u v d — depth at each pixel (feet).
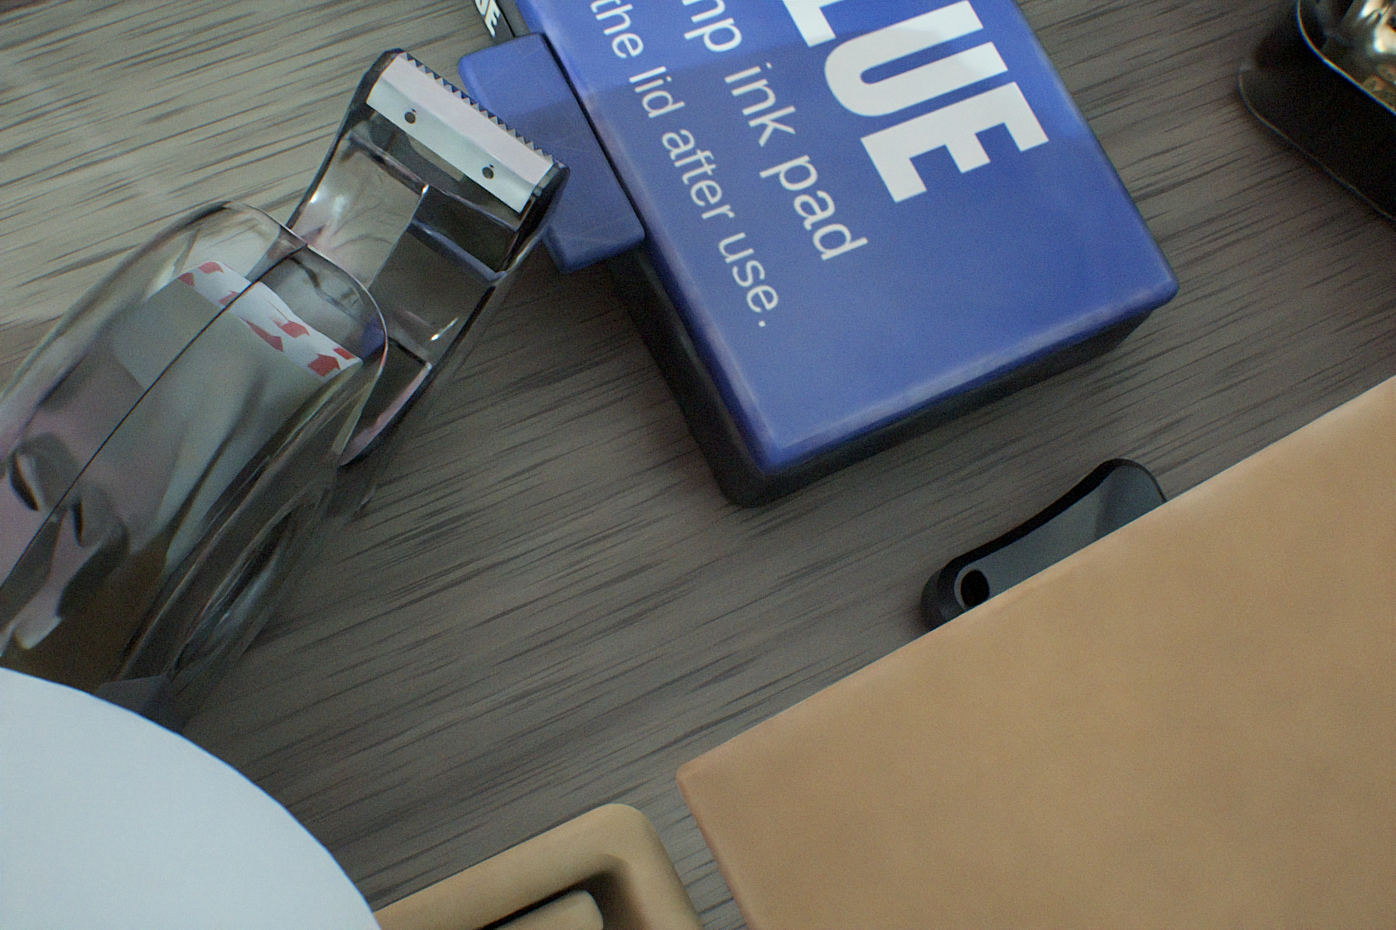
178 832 0.298
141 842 0.288
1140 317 0.948
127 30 0.932
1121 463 0.941
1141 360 0.992
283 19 0.951
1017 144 0.934
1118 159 1.026
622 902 0.488
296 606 0.866
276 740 0.846
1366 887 0.437
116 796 0.296
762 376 0.870
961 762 0.465
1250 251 1.027
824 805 0.474
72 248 0.894
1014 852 0.460
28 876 0.265
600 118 0.893
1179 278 1.012
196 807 0.309
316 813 0.840
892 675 0.471
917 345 0.890
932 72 0.936
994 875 0.461
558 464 0.911
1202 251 1.020
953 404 0.915
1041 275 0.915
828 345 0.881
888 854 0.469
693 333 0.877
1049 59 0.955
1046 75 0.950
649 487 0.917
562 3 0.906
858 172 0.911
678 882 0.485
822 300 0.887
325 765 0.847
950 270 0.905
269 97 0.937
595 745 0.875
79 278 0.890
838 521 0.931
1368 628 0.441
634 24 0.911
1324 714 0.443
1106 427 0.977
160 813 0.299
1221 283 1.017
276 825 0.325
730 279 0.881
